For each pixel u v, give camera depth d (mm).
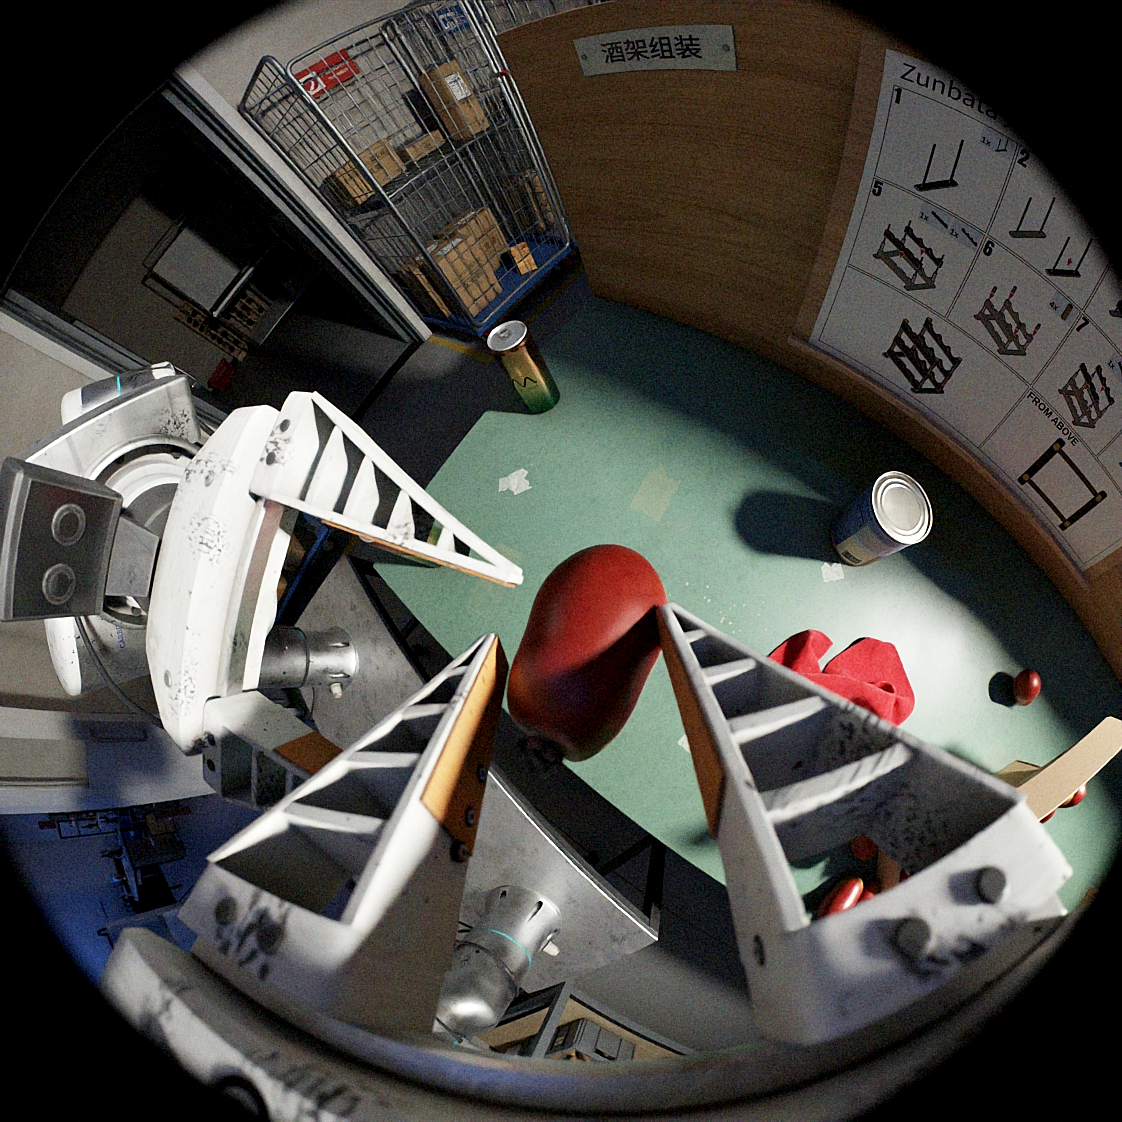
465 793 59
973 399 172
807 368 393
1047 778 93
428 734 70
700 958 811
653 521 439
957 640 283
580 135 244
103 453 70
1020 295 80
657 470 451
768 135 147
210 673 87
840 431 384
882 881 227
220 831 1708
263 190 722
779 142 148
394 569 543
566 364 532
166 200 1189
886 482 263
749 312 381
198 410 1115
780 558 383
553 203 1246
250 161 547
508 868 530
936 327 163
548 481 493
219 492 81
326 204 909
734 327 425
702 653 76
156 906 1723
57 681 619
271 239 1945
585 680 79
